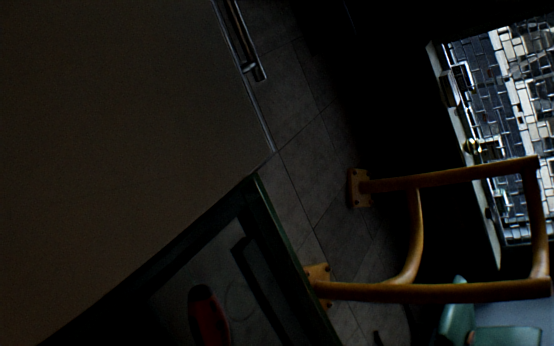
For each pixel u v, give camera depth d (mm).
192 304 220
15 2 203
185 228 256
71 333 166
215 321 219
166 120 274
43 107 201
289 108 1915
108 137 231
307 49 2230
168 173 260
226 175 304
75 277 180
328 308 1611
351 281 1877
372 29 2806
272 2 2076
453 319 1741
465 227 2484
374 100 2613
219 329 218
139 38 275
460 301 1217
